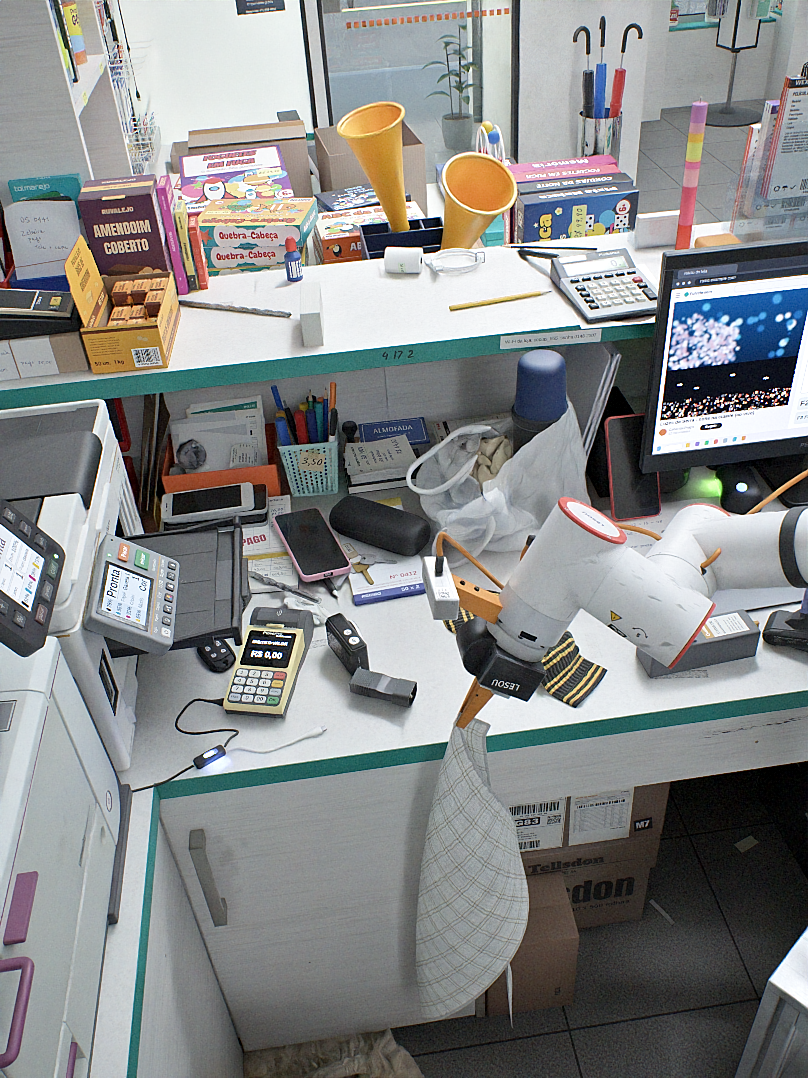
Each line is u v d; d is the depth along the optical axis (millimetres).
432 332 1403
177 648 1161
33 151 1471
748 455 1481
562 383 1368
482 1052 1645
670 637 928
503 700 1234
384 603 1394
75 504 1086
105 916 991
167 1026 1122
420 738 1192
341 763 1183
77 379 1350
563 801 1566
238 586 1226
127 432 1622
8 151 1466
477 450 1477
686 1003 1691
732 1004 1685
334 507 1498
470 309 1457
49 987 806
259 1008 1541
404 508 1576
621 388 1800
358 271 1597
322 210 2346
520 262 1588
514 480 1415
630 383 1796
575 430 1426
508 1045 1652
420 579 1419
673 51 5983
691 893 1856
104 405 1289
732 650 1249
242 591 1230
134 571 1118
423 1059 1642
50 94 1427
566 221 1784
